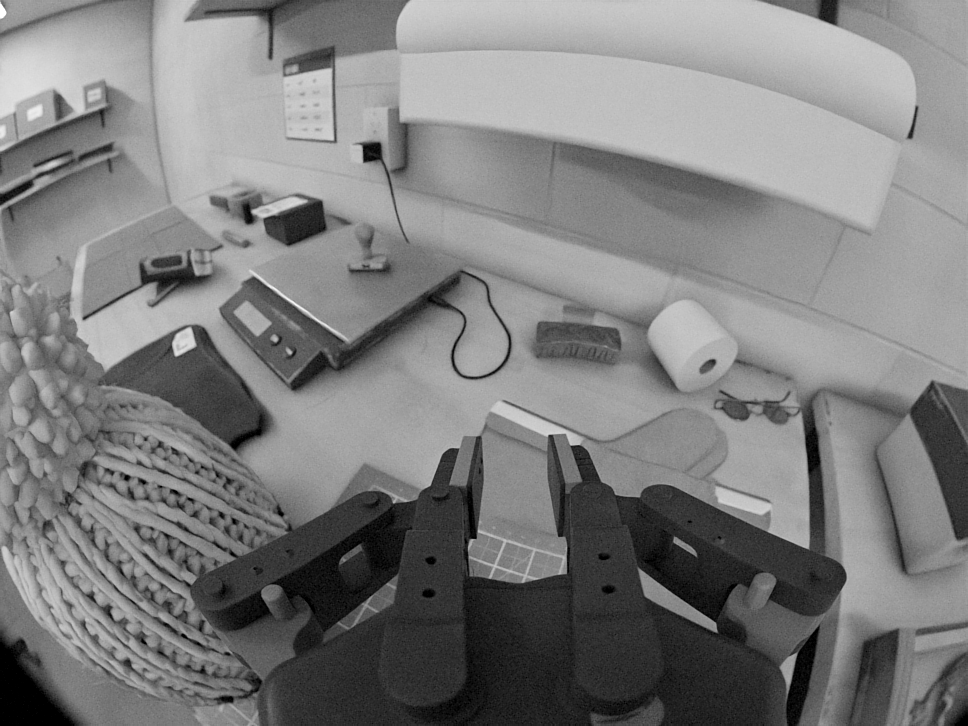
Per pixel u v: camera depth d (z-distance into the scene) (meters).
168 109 1.445
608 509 0.075
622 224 0.479
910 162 0.235
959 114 0.161
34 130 0.672
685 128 0.247
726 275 0.432
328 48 0.588
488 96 0.317
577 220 0.511
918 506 0.162
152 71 1.545
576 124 0.291
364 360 0.414
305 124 0.721
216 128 1.043
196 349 0.355
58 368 0.056
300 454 0.286
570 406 0.383
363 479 0.275
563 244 0.539
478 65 0.307
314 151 0.750
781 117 0.204
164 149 1.797
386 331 0.446
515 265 0.601
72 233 1.328
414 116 0.369
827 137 0.189
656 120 0.256
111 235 0.645
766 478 0.288
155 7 1.203
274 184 0.919
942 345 0.265
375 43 0.536
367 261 0.508
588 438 0.324
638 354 0.467
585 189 0.484
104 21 0.915
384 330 0.441
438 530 0.064
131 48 1.274
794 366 0.422
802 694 0.212
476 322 0.504
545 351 0.441
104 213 1.590
